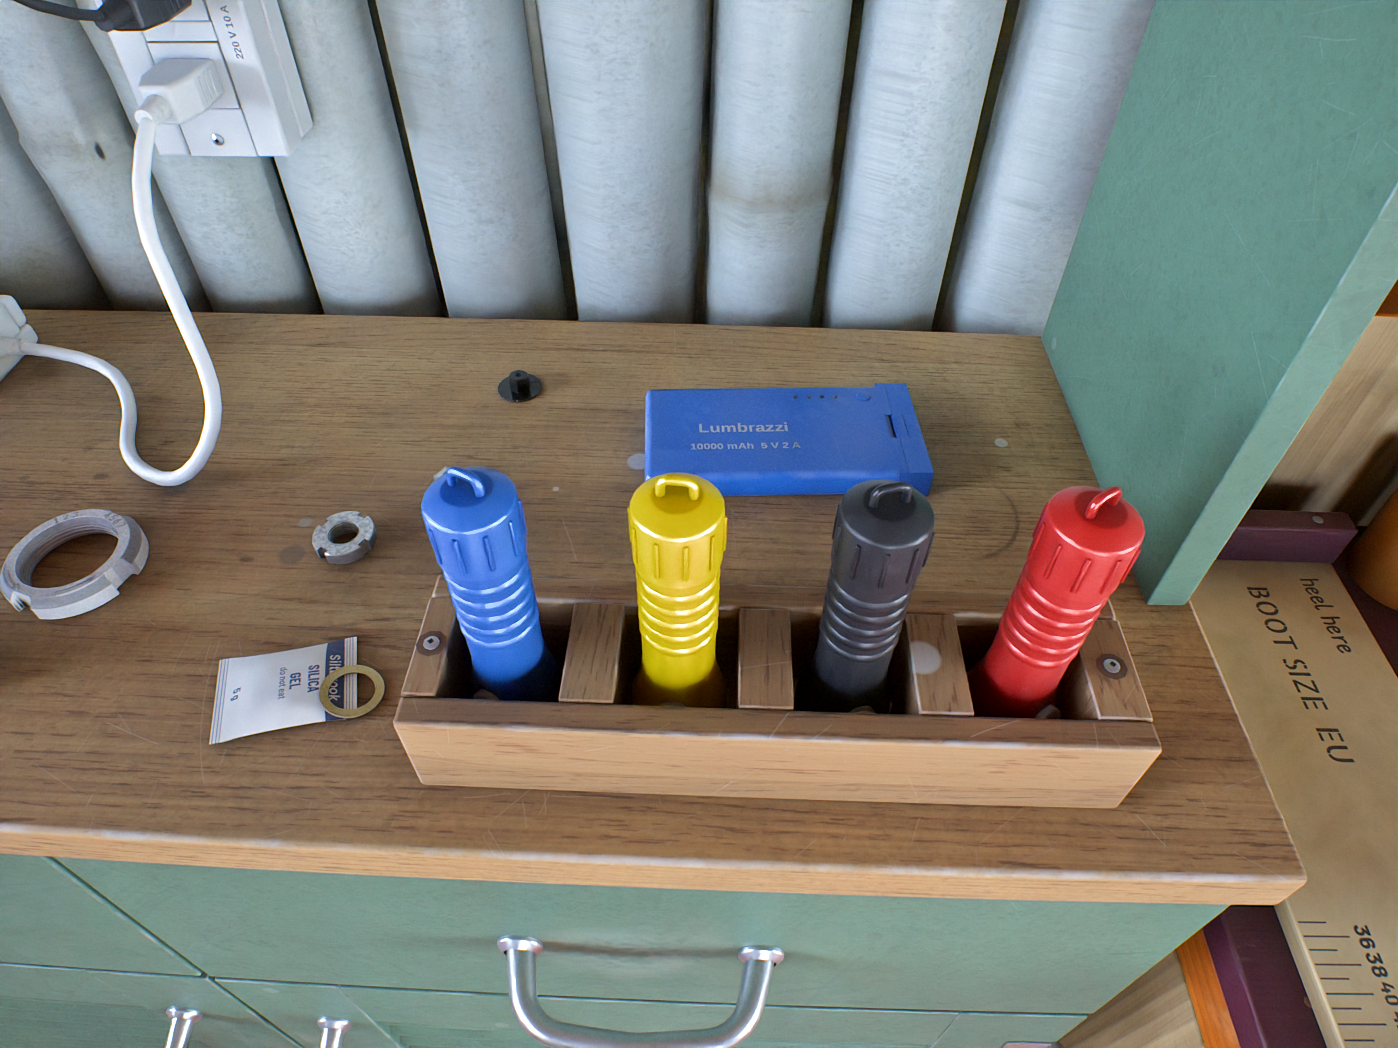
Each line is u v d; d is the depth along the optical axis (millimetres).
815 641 343
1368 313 276
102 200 505
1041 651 285
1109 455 430
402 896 360
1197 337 352
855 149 488
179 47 401
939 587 394
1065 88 447
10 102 468
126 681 355
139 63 407
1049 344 513
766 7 424
